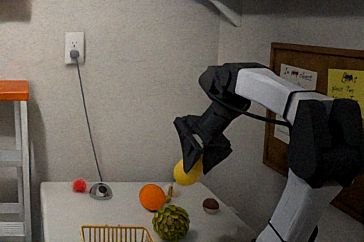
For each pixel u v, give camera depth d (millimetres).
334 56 997
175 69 1622
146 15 1598
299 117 699
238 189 1461
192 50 1613
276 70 1226
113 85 1632
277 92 778
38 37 1612
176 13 1596
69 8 1598
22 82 1586
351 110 687
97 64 1623
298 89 756
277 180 1236
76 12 1599
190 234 1207
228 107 911
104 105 1642
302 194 718
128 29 1605
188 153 994
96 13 1599
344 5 978
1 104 1645
